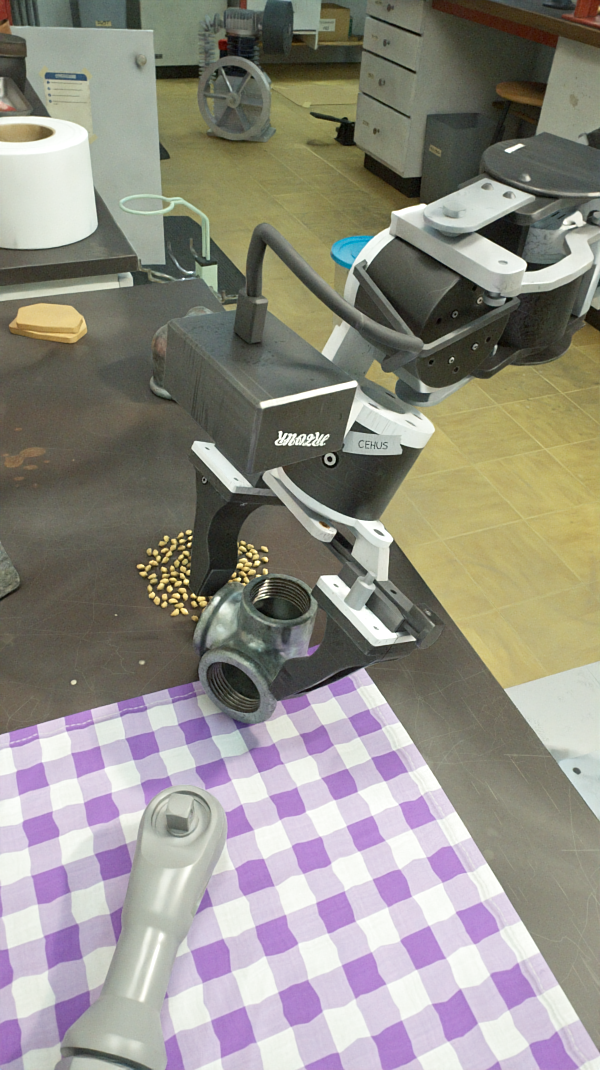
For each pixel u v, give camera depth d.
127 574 0.502
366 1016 0.317
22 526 0.531
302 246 3.169
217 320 0.304
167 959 0.303
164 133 4.307
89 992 0.317
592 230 0.343
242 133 4.207
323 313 2.715
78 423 0.628
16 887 0.348
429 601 0.500
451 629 0.483
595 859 0.375
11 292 0.883
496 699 0.444
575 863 0.373
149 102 2.311
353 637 0.338
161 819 0.343
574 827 0.387
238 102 4.108
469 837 0.379
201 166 3.894
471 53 3.363
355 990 0.324
